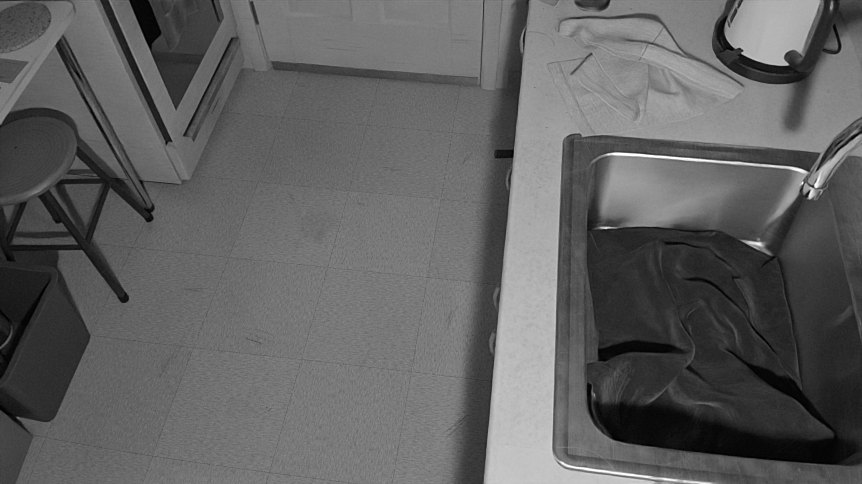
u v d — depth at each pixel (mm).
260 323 1936
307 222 2150
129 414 1781
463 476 1674
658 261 1108
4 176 1669
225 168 2291
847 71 1180
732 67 1175
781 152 1062
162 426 1761
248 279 2025
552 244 969
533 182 1039
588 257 1159
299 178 2261
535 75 1184
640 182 1107
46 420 1752
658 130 1100
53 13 1601
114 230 2142
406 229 2128
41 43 1533
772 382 1018
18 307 1868
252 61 2550
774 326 1070
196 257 2076
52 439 1739
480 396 1795
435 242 2096
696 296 1081
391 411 1775
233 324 1936
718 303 1063
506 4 2229
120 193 2013
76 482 1673
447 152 2323
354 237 2112
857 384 864
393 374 1836
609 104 1130
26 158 1705
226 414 1778
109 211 2188
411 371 1840
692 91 1147
